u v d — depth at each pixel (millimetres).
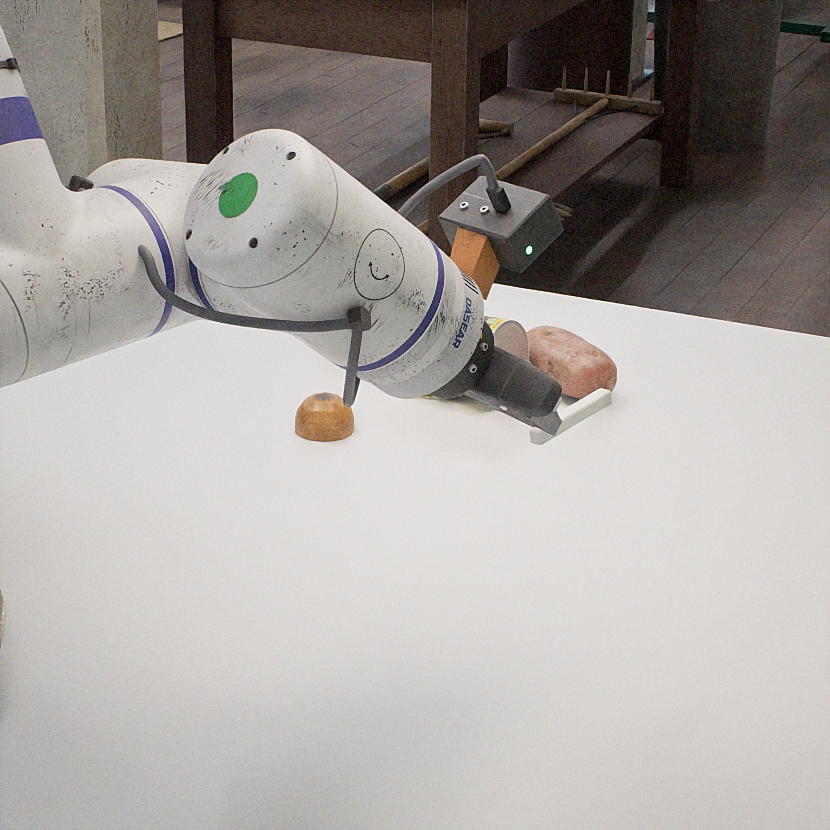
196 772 1343
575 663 1479
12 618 1526
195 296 1256
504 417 1884
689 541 1660
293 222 1149
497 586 1585
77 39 3542
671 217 5201
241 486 1741
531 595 1572
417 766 1354
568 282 4742
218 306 1251
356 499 1722
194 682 1447
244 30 4045
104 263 1204
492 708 1422
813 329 4490
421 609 1550
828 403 1927
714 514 1706
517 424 1870
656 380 1972
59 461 1782
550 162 4942
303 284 1175
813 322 4530
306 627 1522
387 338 1231
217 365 1989
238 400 1911
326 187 1165
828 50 6907
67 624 1520
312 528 1671
